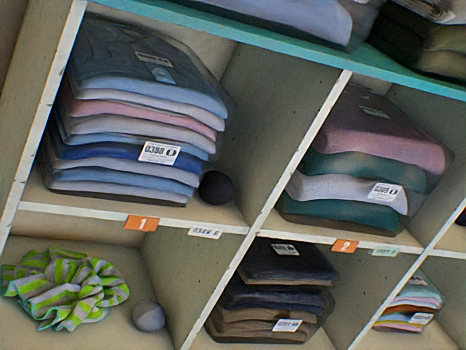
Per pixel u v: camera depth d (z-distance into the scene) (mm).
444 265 1828
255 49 1263
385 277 1426
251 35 892
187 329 1295
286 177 1095
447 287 1804
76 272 1353
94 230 1545
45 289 1301
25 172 937
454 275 1790
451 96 1074
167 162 1037
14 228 1472
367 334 1630
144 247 1590
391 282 1407
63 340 1242
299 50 930
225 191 1154
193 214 1121
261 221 1144
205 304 1247
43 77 881
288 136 1095
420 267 1907
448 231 1471
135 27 1254
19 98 1039
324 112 1031
